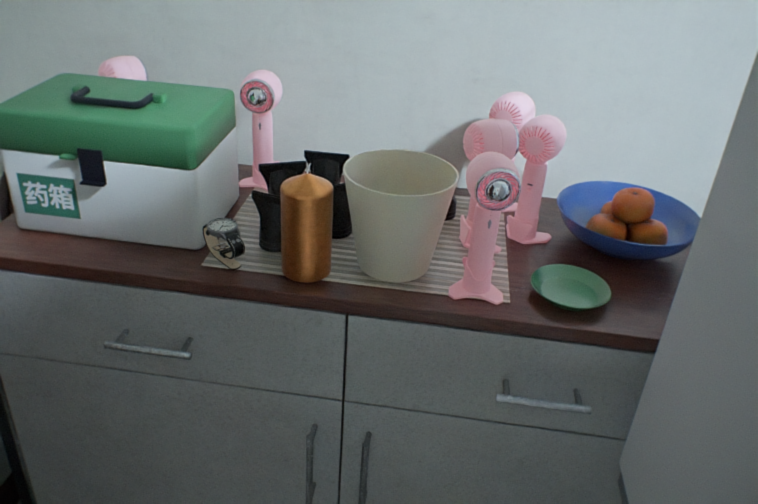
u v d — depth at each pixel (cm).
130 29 119.5
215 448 107.8
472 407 96.4
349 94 119.9
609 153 118.8
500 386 93.9
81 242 99.2
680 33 107.7
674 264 103.6
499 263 100.4
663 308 92.9
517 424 97.3
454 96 117.6
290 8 114.0
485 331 90.1
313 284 93.1
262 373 98.6
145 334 98.0
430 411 97.8
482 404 95.9
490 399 95.3
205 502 114.6
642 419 78.0
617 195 104.2
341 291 92.0
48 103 95.0
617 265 102.3
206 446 107.8
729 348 58.0
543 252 104.5
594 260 103.2
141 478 113.8
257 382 99.6
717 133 114.6
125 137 91.2
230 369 99.1
